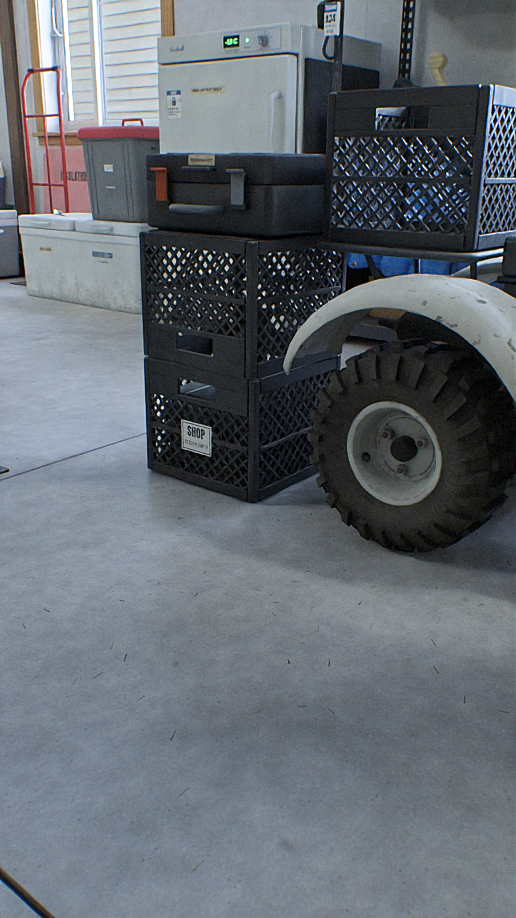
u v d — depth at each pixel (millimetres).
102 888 811
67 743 1013
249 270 1560
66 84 4905
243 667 1171
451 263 2917
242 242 1554
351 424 1512
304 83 3041
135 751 1001
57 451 2039
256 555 1509
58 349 3157
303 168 1585
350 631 1266
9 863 839
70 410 2379
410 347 1461
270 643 1231
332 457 1544
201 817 901
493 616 1313
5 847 858
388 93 1462
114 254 3886
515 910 793
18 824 888
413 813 910
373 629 1272
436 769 977
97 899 799
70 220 4036
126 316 3860
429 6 3275
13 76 4968
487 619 1304
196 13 4017
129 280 3871
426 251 1472
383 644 1232
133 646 1219
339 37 2940
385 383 1420
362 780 958
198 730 1040
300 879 824
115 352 3119
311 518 1670
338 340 1699
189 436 1793
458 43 3240
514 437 1437
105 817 899
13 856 847
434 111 1418
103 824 890
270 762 985
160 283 1809
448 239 1465
